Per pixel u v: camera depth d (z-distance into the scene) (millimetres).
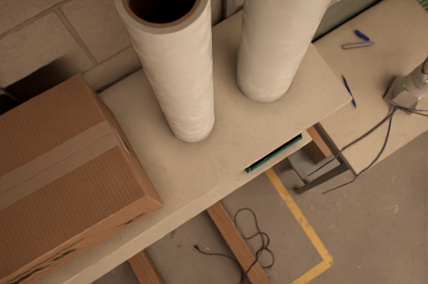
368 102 1380
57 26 612
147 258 2158
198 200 1160
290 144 1128
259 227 2270
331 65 1411
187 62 449
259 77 713
